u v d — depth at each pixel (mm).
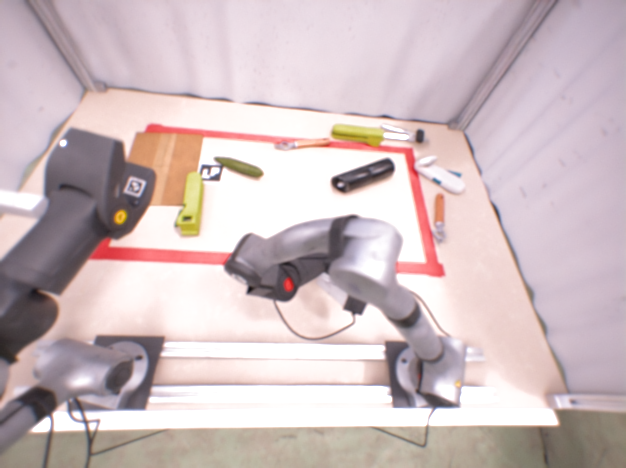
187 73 944
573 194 664
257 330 627
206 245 717
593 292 606
